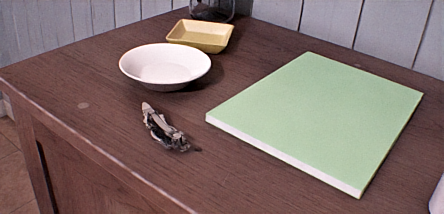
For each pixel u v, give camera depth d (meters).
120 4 0.922
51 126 0.398
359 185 0.317
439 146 0.389
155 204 0.349
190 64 0.485
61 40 1.163
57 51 0.520
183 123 0.395
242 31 0.629
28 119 0.467
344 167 0.336
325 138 0.372
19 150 1.534
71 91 0.433
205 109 0.420
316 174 0.336
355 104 0.432
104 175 0.391
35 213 1.262
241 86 0.470
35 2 1.180
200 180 0.325
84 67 0.485
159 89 0.434
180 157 0.349
